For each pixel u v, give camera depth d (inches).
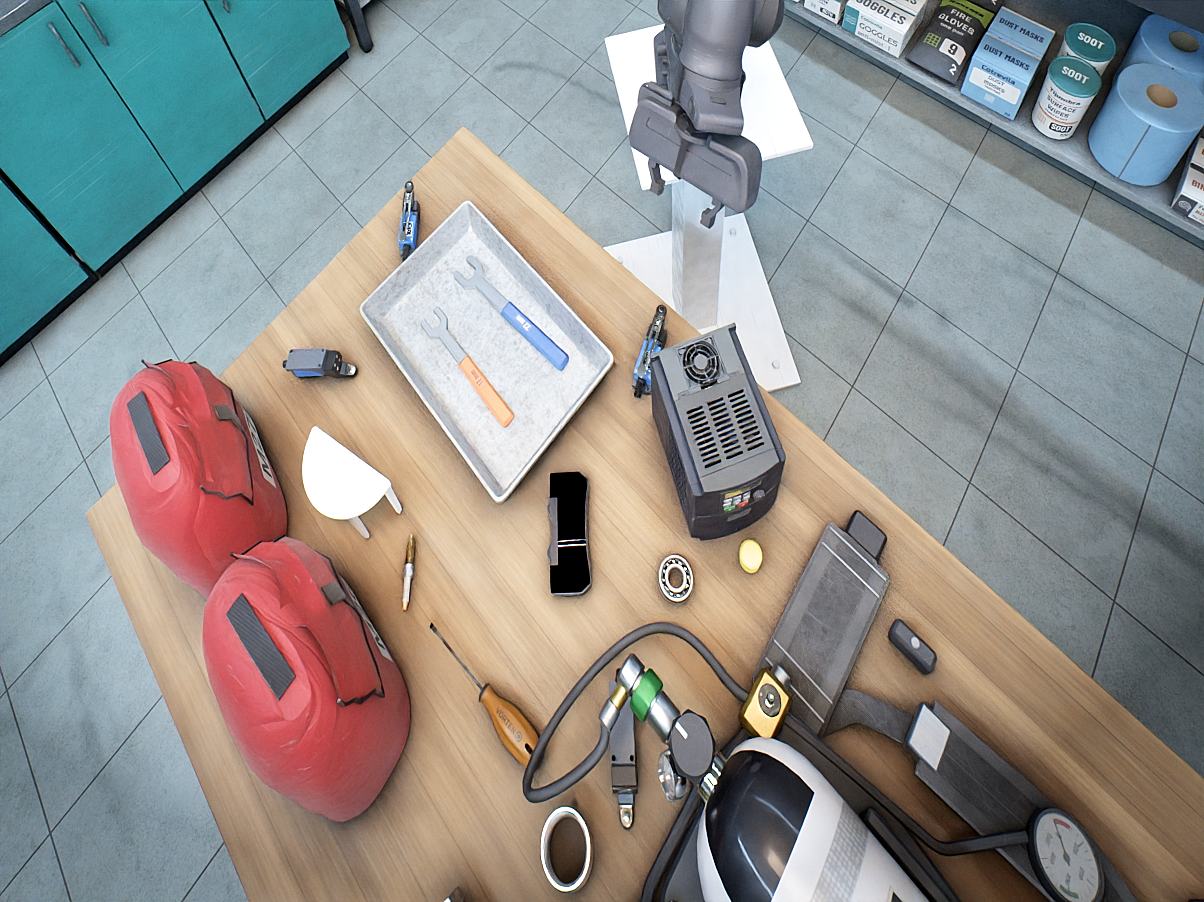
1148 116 74.37
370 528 42.45
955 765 32.93
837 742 34.69
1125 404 73.22
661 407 39.98
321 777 30.40
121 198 90.67
